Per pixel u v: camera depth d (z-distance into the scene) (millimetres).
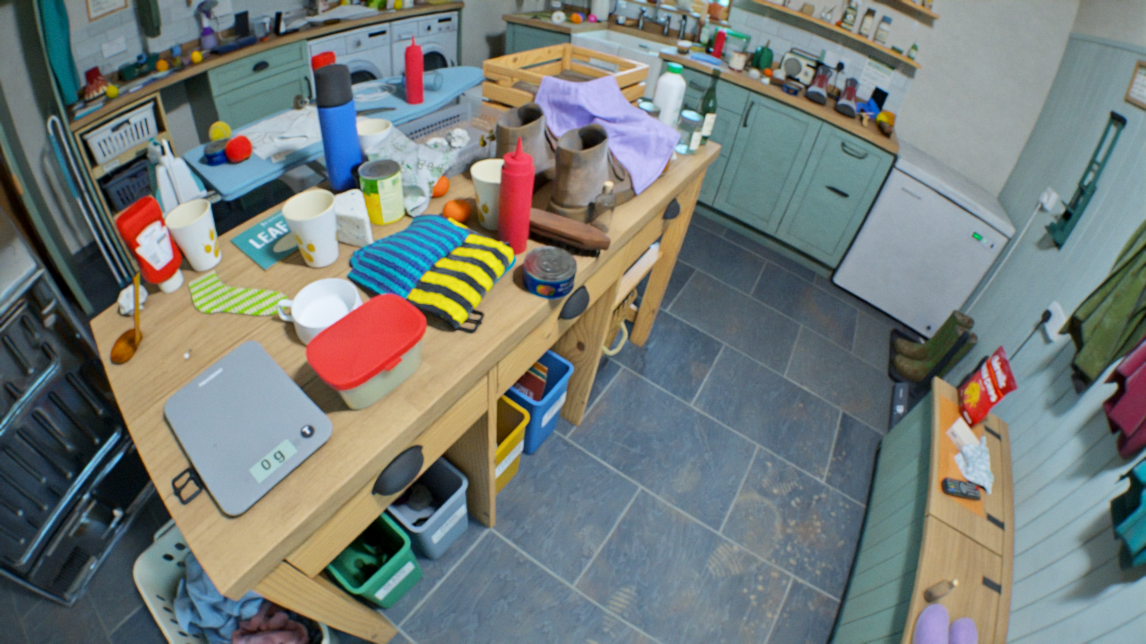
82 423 821
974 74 1554
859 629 887
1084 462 625
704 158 1172
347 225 731
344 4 2506
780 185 2191
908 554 900
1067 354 875
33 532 633
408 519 1250
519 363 799
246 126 1089
